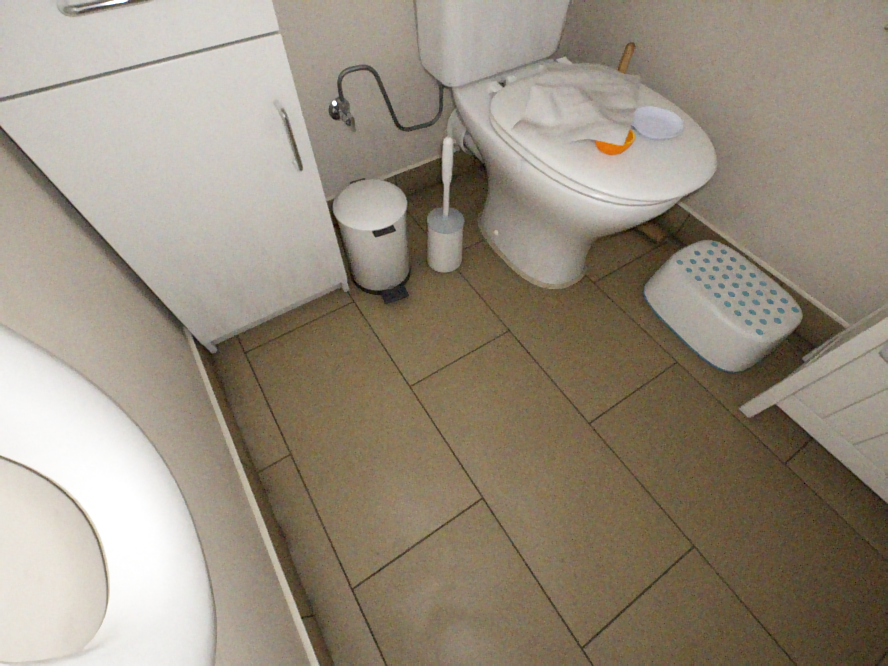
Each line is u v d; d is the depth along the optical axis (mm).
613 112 833
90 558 318
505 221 1150
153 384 617
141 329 689
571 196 812
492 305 1139
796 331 1105
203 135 657
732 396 1007
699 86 1043
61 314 465
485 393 1000
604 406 988
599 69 941
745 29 914
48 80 517
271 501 863
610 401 995
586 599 781
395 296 1107
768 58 903
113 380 503
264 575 651
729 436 954
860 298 959
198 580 322
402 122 1166
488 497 875
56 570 283
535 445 935
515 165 875
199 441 680
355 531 836
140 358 620
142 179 655
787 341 1094
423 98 1147
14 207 488
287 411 968
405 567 804
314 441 931
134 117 592
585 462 917
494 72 1006
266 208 811
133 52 541
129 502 320
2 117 518
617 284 1186
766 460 926
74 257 579
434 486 885
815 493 892
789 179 971
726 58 968
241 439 907
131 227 699
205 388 880
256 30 596
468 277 1190
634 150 792
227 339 1068
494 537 835
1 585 241
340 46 935
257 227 831
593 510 865
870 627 766
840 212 918
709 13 956
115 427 327
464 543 828
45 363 283
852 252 933
